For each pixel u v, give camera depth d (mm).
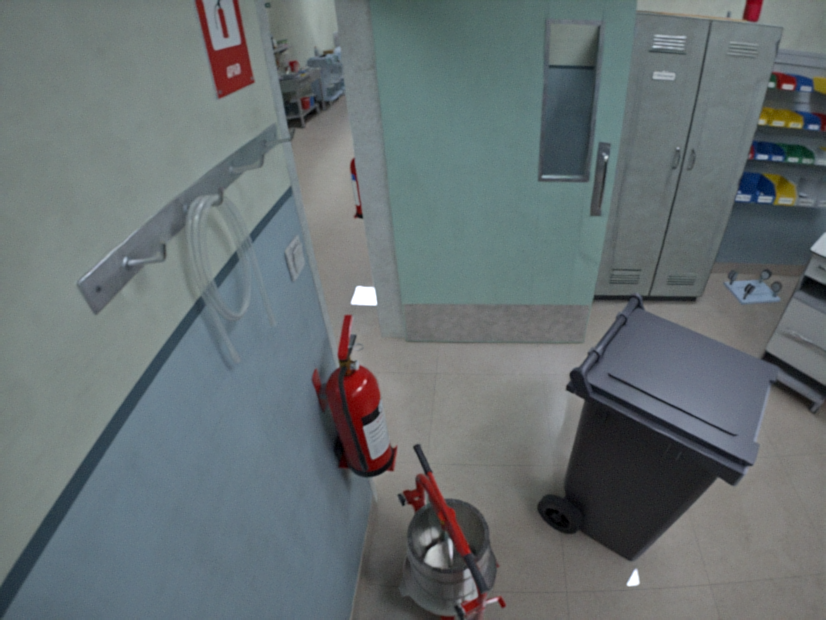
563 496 1860
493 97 1803
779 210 2767
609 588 1516
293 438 1005
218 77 641
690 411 1097
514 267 2340
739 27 1768
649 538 1414
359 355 2673
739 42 1811
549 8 1548
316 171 5354
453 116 1873
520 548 1688
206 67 610
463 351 2650
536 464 2005
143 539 486
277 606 859
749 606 1373
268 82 826
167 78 524
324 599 1164
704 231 2490
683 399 1132
